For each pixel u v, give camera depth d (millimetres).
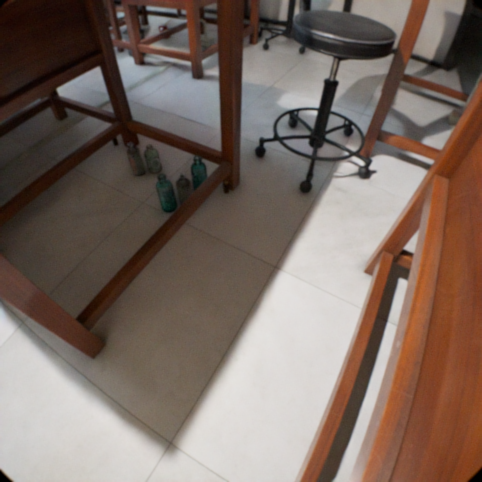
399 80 1039
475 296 313
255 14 2043
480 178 433
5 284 446
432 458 239
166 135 1186
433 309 413
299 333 845
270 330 849
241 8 695
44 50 832
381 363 793
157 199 1162
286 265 986
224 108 918
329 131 1305
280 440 677
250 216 1117
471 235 390
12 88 800
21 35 739
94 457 636
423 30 2048
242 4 691
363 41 798
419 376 357
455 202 509
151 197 1168
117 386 743
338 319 873
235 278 952
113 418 695
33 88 835
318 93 1740
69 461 624
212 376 769
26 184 1210
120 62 2009
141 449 655
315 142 1245
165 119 1521
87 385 740
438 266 463
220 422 701
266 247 1030
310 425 698
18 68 786
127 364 780
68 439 655
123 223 1083
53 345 800
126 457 642
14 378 734
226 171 1081
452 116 1560
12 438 637
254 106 1618
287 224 1097
